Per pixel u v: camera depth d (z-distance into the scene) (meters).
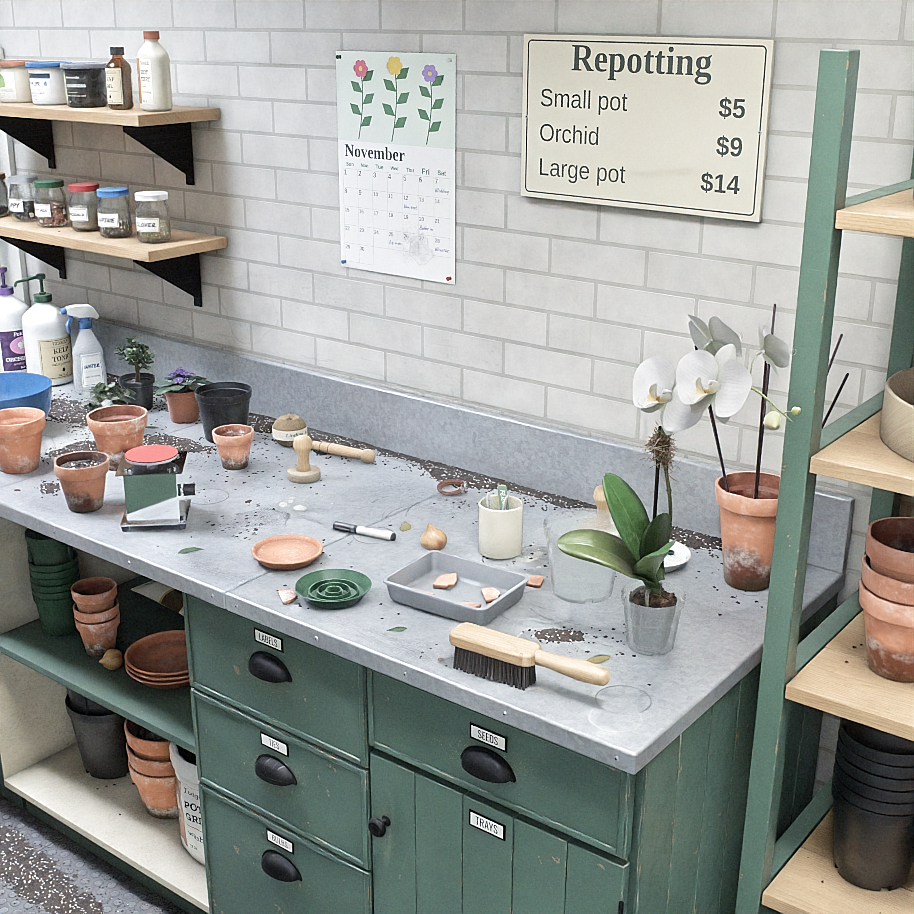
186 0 2.872
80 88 2.895
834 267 1.660
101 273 3.344
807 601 2.121
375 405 2.819
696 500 2.369
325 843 2.202
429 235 2.615
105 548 2.336
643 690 1.842
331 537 2.371
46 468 2.719
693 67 2.144
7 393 3.024
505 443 2.618
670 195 2.238
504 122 2.429
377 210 2.684
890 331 2.073
